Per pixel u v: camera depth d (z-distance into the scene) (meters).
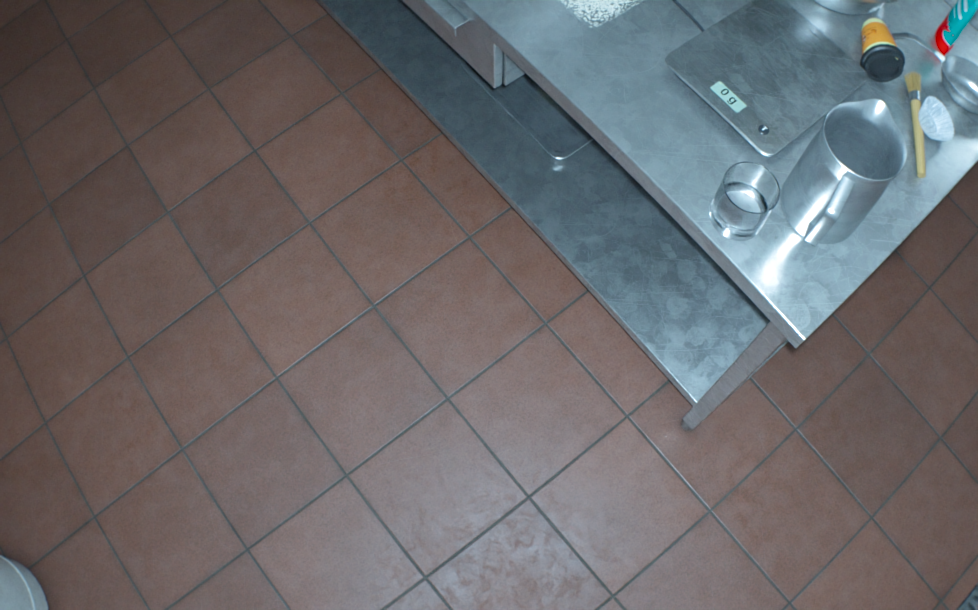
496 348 1.888
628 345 1.890
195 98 2.173
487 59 1.371
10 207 2.046
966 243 2.000
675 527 1.727
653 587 1.676
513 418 1.824
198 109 2.158
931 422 1.808
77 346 1.884
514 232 2.002
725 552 1.703
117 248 1.990
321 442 1.801
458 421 1.821
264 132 2.122
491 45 1.320
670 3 1.277
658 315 1.705
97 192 2.058
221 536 1.713
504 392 1.847
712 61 1.192
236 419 1.819
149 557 1.688
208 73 2.208
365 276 1.957
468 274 1.959
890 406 1.826
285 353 1.882
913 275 1.961
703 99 1.189
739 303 1.716
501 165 1.845
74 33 2.297
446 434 1.810
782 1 1.249
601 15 1.264
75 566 1.670
